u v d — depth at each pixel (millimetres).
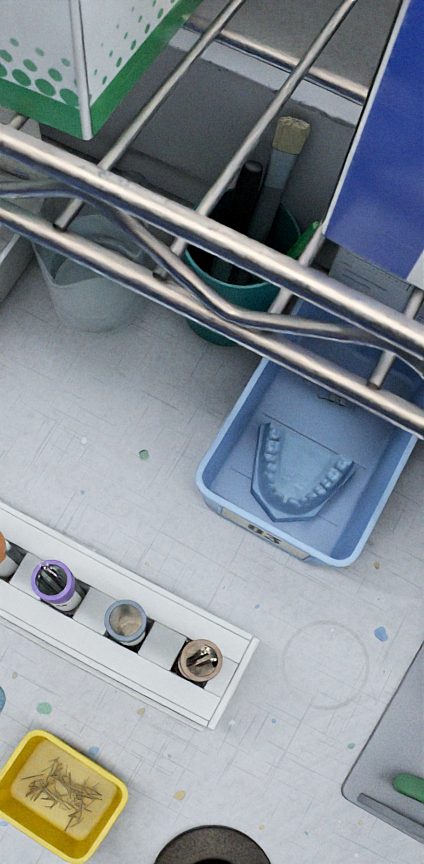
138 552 532
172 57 460
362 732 502
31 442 552
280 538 482
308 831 479
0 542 392
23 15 130
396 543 545
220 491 546
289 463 544
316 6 710
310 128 459
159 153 557
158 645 437
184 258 502
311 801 485
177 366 578
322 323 137
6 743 486
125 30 145
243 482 549
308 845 476
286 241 530
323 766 493
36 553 450
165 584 526
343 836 479
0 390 563
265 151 498
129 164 610
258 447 546
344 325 134
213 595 526
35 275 595
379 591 533
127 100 519
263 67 449
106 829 437
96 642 436
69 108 150
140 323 587
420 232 137
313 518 544
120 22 141
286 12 705
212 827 469
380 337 125
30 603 440
